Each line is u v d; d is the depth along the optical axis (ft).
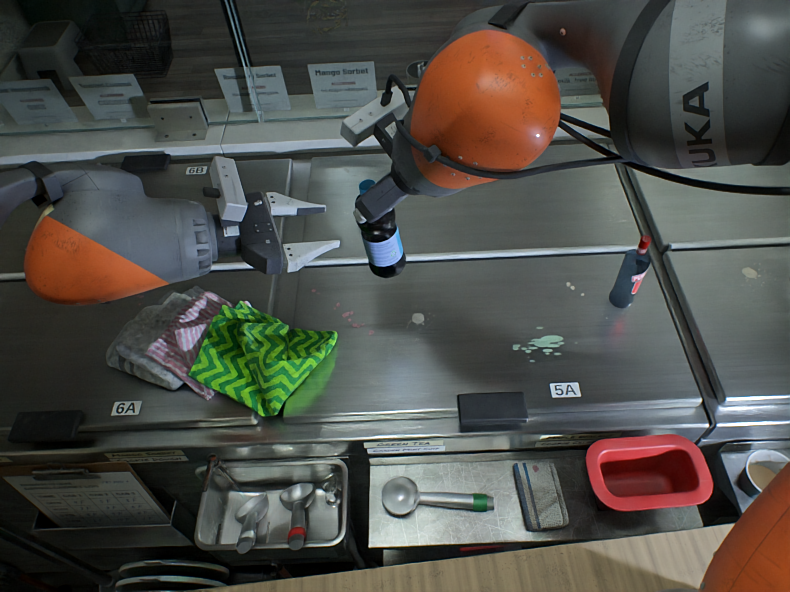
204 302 3.164
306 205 2.661
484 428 2.962
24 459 3.043
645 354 3.085
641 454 2.893
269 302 3.408
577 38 1.664
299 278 3.510
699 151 1.395
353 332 3.251
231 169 2.306
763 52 1.212
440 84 1.640
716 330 3.158
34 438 2.899
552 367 3.061
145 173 4.173
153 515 3.551
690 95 1.306
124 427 2.990
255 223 2.469
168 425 2.984
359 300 3.387
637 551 2.521
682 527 2.932
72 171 2.089
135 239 2.158
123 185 2.190
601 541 2.553
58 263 2.067
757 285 3.332
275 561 4.438
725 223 3.638
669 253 3.507
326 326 3.284
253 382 2.986
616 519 2.970
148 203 2.246
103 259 2.111
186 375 2.980
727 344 3.101
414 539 2.952
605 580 2.457
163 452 3.008
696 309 3.248
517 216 3.751
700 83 1.286
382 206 2.263
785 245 3.501
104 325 3.354
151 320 3.189
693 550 2.514
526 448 3.101
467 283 3.431
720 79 1.262
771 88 1.233
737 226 3.618
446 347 3.165
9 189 1.971
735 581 1.253
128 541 3.711
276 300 3.525
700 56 1.274
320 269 3.545
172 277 2.310
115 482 3.229
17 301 3.491
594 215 3.728
